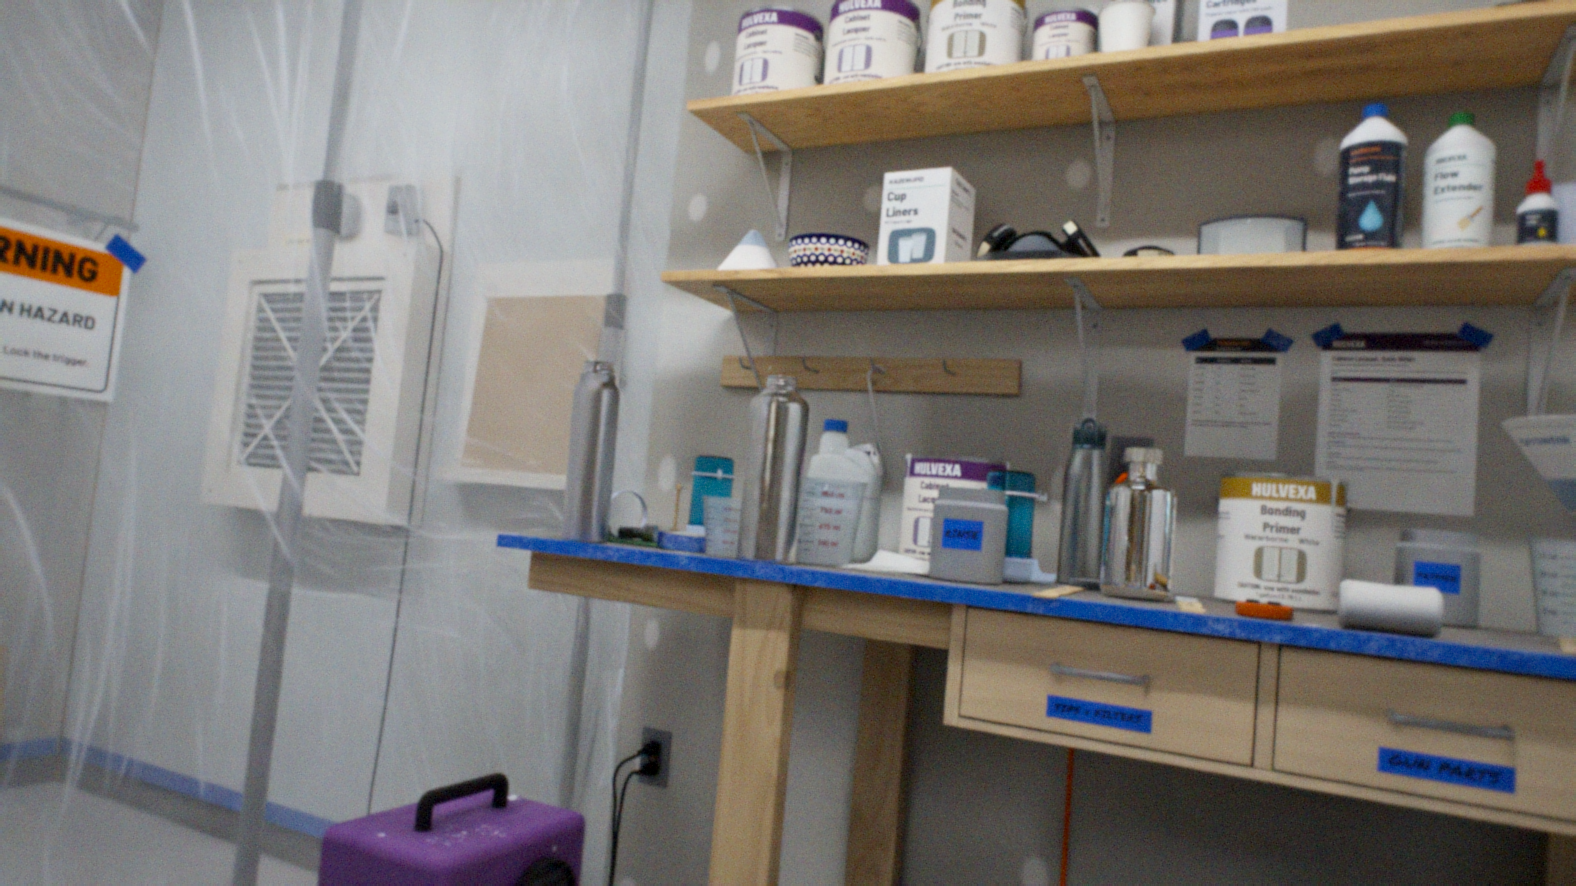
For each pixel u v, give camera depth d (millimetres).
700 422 2176
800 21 1977
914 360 1957
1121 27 1644
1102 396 1814
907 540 1714
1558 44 1446
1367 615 1121
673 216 2262
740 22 2024
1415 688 1075
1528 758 1026
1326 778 1103
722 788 1420
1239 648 1153
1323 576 1444
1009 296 1798
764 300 2020
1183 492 1739
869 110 1904
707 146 2242
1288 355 1688
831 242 1859
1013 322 1898
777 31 1966
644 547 1612
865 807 1847
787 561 1438
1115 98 1756
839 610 1412
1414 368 1606
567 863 1467
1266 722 1135
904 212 1821
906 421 1971
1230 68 1610
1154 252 1575
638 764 2156
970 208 1875
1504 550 1531
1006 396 1891
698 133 2256
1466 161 1437
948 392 1925
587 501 1583
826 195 2099
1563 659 1004
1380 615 1116
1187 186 1787
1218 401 1728
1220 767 1151
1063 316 1859
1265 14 1608
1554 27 1403
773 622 1412
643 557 1489
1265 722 1135
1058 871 1764
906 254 1810
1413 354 1609
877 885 1823
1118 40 1646
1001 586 1404
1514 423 1137
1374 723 1088
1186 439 1744
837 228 2080
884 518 1971
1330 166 1689
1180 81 1670
